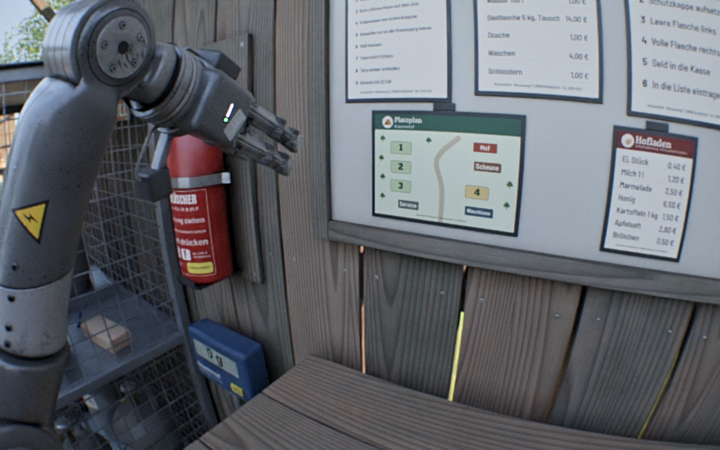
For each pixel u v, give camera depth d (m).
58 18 0.159
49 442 0.172
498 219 0.465
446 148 0.478
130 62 0.187
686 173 0.330
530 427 0.467
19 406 0.152
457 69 0.448
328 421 0.504
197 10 0.682
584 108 0.382
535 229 0.445
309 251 0.662
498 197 0.458
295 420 0.502
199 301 0.904
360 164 0.550
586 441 0.419
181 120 0.260
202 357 0.773
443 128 0.473
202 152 0.608
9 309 0.153
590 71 0.365
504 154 0.442
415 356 0.602
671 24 0.297
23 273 0.159
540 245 0.446
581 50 0.363
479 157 0.459
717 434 0.349
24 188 0.154
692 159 0.323
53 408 0.186
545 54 0.386
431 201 0.506
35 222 0.161
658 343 0.397
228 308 0.839
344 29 0.511
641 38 0.322
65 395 0.596
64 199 0.175
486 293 0.516
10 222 0.152
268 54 0.611
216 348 0.725
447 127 0.470
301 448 0.449
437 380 0.591
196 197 0.619
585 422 0.471
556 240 0.434
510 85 0.417
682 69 0.305
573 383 0.473
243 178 0.686
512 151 0.436
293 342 0.746
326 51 0.526
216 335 0.748
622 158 0.369
